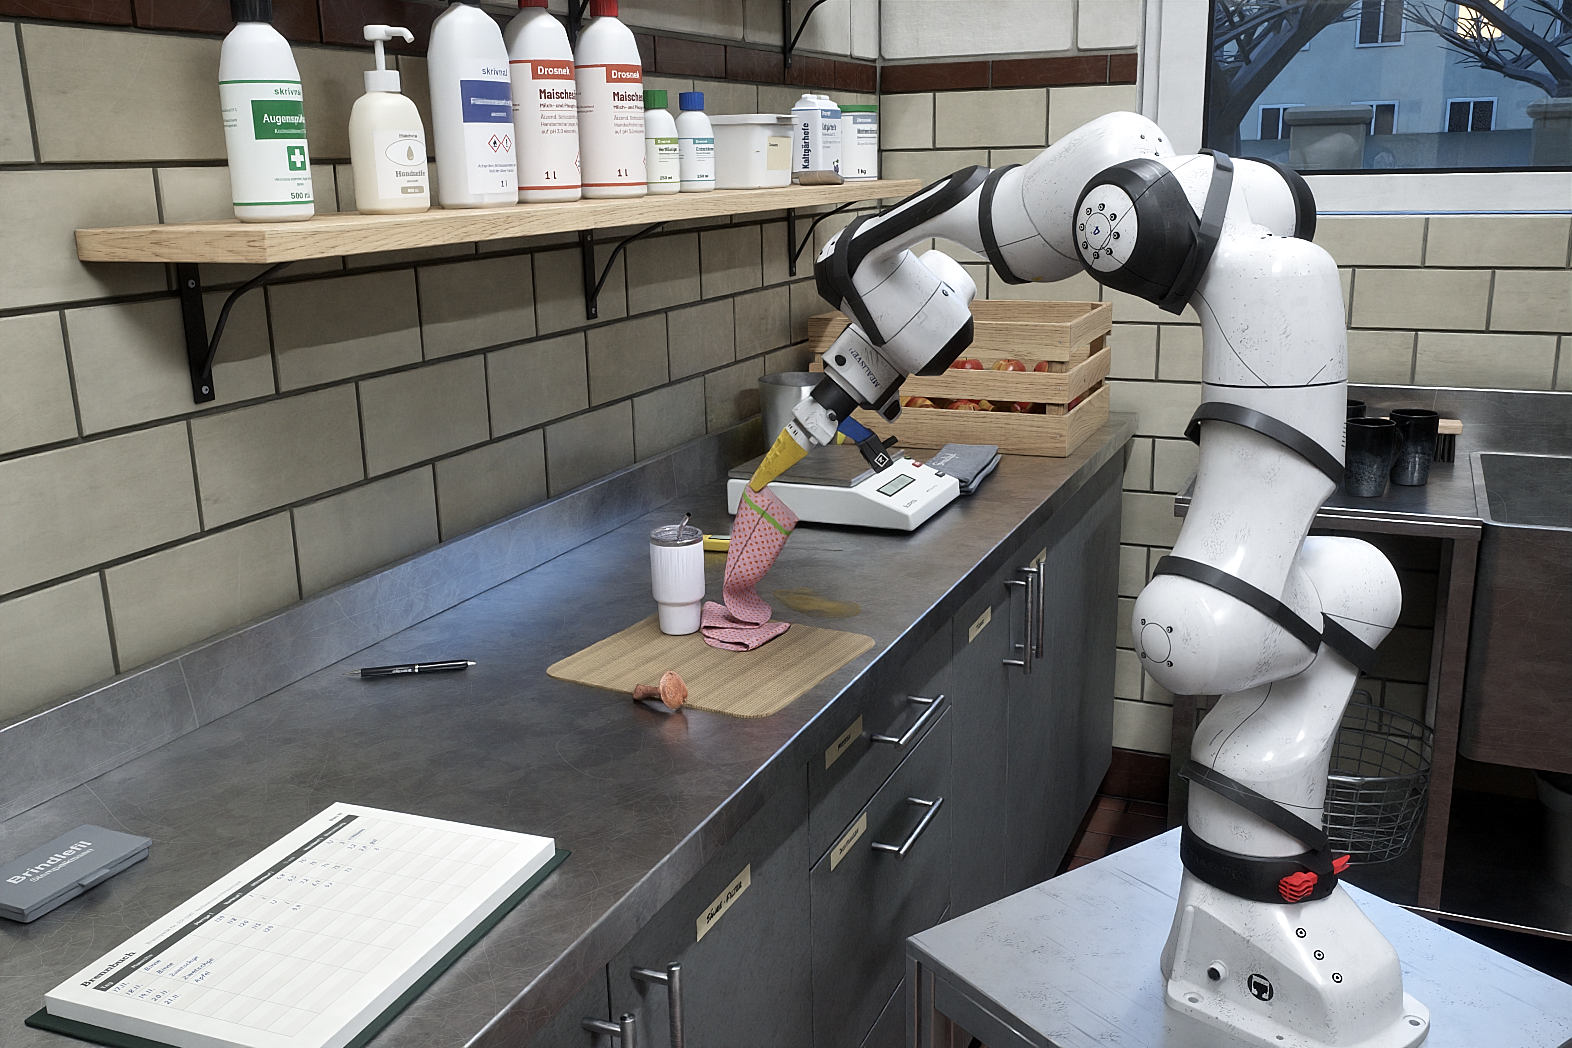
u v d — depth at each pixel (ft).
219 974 3.063
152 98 4.274
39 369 3.996
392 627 5.404
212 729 4.547
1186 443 9.638
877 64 9.888
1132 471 9.838
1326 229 8.953
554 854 3.649
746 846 4.313
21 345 3.938
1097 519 9.046
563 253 6.405
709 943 4.124
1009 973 4.079
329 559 5.158
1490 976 4.010
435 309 5.599
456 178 5.024
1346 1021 3.643
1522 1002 3.886
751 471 6.962
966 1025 4.096
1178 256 3.535
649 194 6.363
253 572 4.815
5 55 3.822
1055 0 9.288
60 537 4.106
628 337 7.003
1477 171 8.664
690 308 7.578
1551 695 7.215
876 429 8.696
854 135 8.313
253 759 4.309
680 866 3.721
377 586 5.303
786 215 8.629
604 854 3.669
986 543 6.495
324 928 3.238
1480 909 7.800
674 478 7.417
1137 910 4.400
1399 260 8.825
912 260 4.784
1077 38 9.289
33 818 3.949
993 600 6.794
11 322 3.904
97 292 4.151
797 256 8.724
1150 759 10.303
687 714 4.580
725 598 5.323
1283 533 3.528
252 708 4.716
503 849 3.591
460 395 5.792
